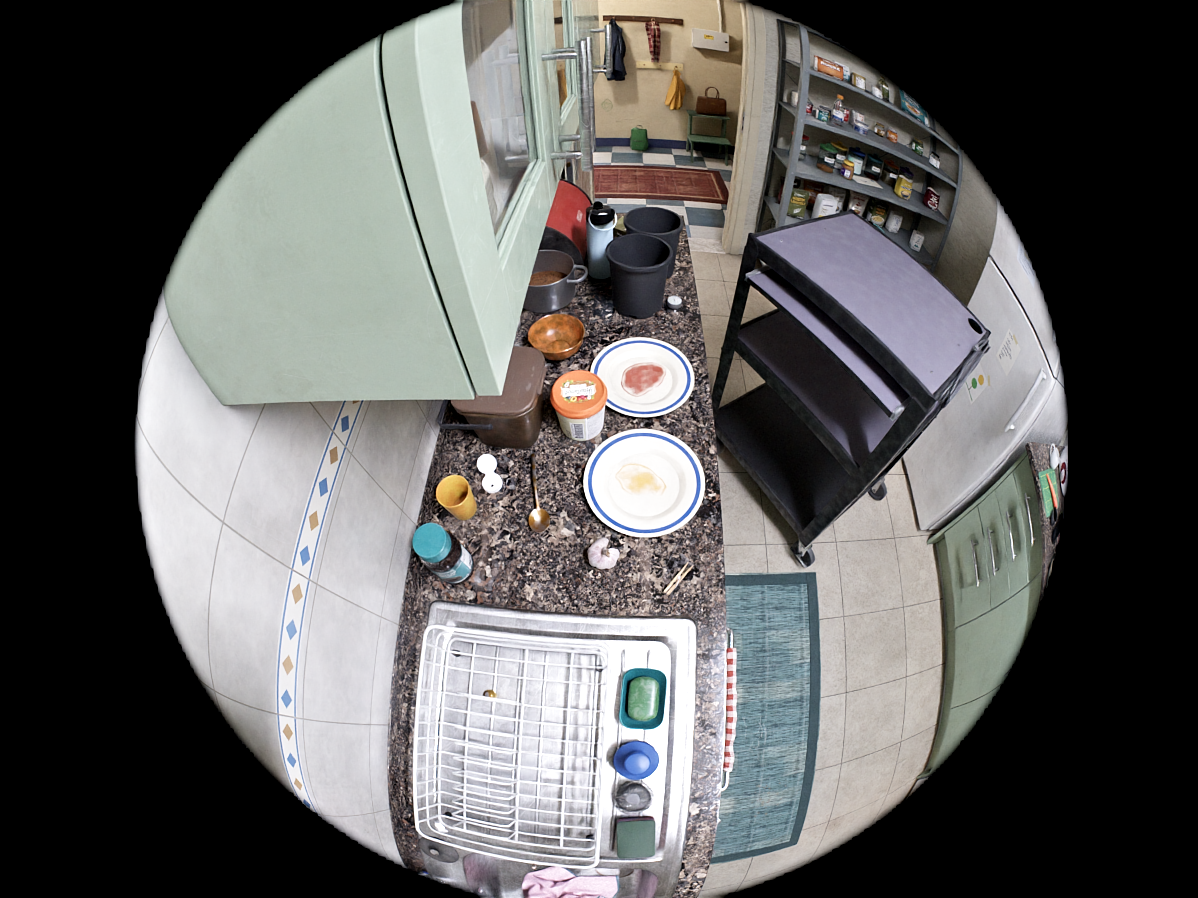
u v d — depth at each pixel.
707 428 0.981
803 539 1.560
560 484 0.920
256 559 0.370
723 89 3.153
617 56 2.831
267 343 0.251
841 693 1.374
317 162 0.143
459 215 0.196
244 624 0.325
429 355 0.267
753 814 1.129
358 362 0.272
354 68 0.098
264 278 0.201
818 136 1.893
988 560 1.161
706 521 0.868
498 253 0.289
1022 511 0.968
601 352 1.078
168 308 0.192
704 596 0.789
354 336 0.251
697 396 1.028
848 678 1.402
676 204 3.135
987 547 1.185
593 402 0.887
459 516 0.857
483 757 0.635
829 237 1.127
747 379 2.181
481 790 0.597
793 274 1.035
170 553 0.216
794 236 1.116
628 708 0.667
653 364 1.076
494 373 0.284
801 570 1.664
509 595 0.800
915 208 1.787
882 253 1.104
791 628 1.539
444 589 0.805
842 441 1.199
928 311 0.965
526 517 0.883
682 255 1.325
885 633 1.479
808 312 1.066
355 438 0.604
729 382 2.172
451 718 0.674
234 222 0.156
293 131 0.119
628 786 0.585
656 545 0.846
